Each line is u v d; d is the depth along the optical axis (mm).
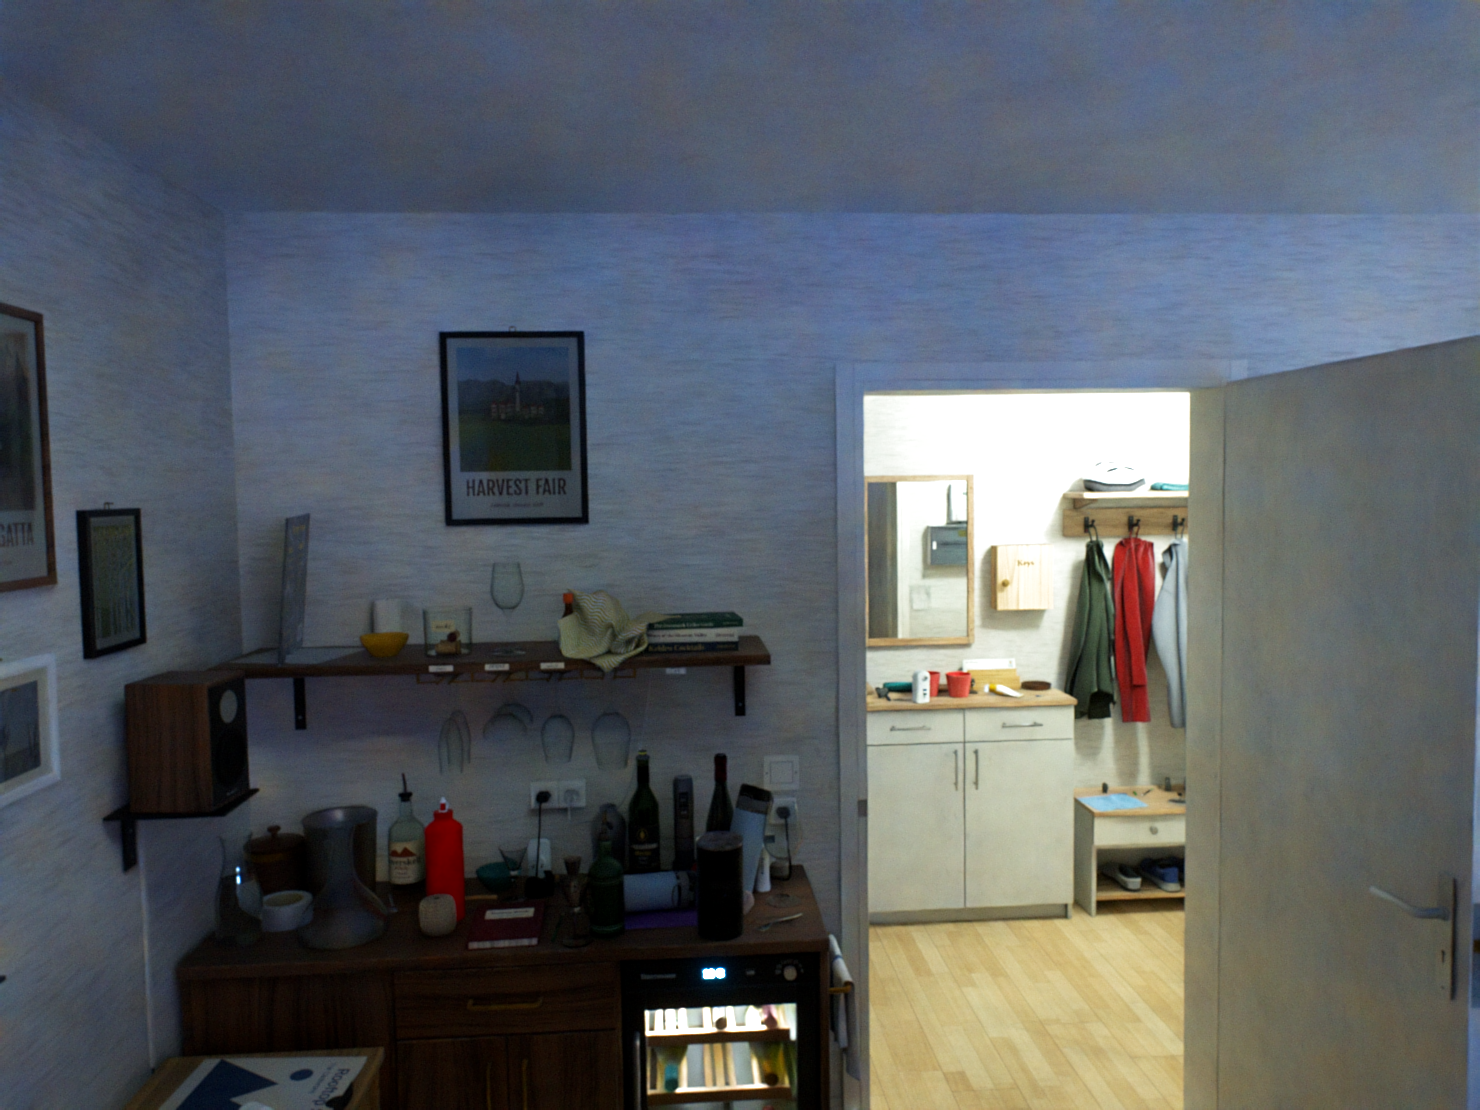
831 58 1708
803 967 2332
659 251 2660
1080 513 4841
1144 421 4857
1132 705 4787
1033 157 2247
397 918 2448
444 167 2252
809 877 2780
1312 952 2375
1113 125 2053
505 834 2719
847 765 2755
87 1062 1914
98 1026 1953
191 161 2184
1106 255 2738
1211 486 2819
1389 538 2094
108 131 1996
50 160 1855
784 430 2707
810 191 2480
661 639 2467
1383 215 2781
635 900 2404
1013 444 4822
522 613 2689
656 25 1576
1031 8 1539
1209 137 2134
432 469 2653
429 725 2690
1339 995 2281
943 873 4543
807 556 2730
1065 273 2733
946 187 2465
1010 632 4871
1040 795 4552
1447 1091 1966
